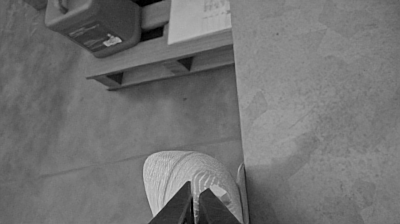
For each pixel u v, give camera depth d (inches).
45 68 72.13
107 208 51.81
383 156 9.66
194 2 49.26
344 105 10.65
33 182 61.87
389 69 10.37
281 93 11.80
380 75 10.43
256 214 10.83
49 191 59.09
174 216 3.79
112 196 52.12
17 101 73.02
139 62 50.81
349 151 10.14
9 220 61.55
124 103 57.51
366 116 10.23
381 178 9.51
